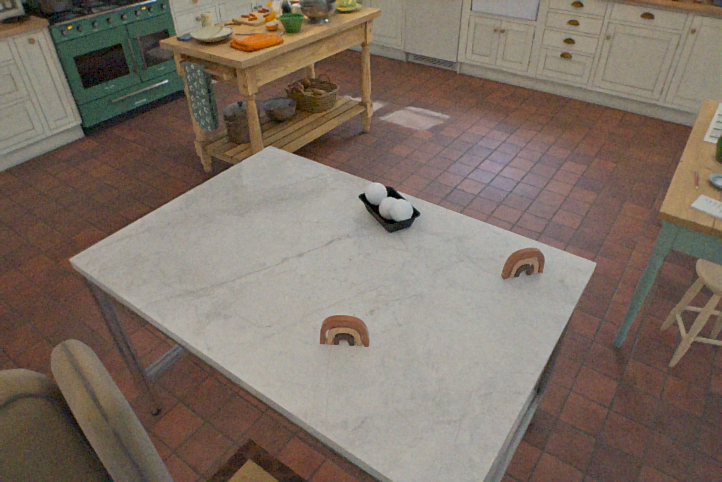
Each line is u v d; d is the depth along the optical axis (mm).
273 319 1269
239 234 1551
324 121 3544
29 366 2145
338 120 3554
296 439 1872
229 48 2729
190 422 1931
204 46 2768
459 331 1230
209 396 2024
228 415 1955
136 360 1761
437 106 4285
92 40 3624
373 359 1166
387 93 4526
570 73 4268
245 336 1225
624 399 1986
